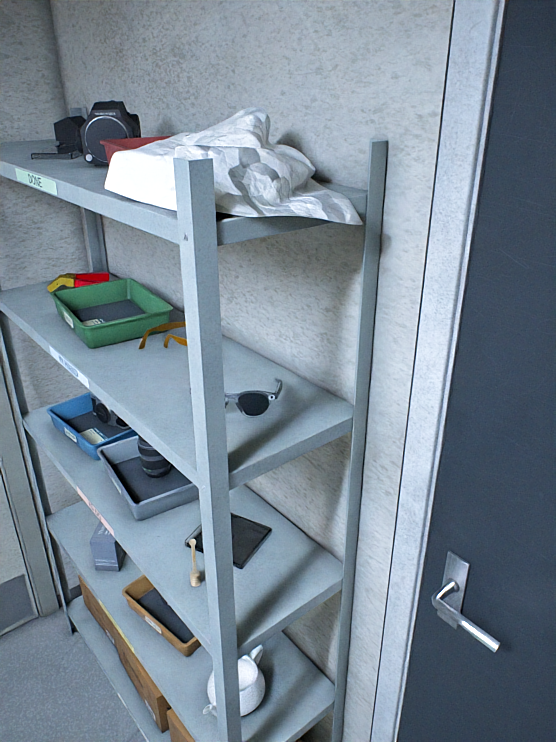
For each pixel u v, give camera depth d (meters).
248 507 1.352
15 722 1.822
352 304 0.968
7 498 1.941
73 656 2.030
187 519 1.316
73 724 1.817
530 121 0.676
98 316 1.376
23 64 1.516
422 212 0.809
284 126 0.970
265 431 0.953
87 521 1.871
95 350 1.227
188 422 0.978
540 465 0.799
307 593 1.130
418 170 0.794
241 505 1.358
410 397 0.932
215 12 1.020
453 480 0.930
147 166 0.772
